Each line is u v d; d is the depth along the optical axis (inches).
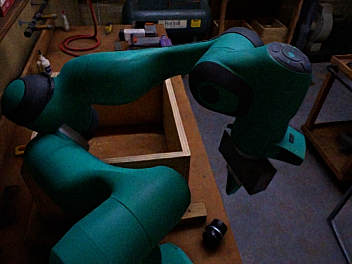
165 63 22.55
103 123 44.72
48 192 20.13
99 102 22.67
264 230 70.47
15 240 30.68
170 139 37.64
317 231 70.87
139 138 43.51
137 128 45.23
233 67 16.23
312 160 89.26
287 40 130.93
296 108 16.47
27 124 22.08
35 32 63.03
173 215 18.15
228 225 33.09
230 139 21.74
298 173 84.96
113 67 20.74
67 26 71.45
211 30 141.13
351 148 82.78
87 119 25.76
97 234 15.56
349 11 149.18
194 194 36.16
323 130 91.22
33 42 61.14
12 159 39.28
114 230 15.88
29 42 58.67
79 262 14.70
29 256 29.47
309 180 83.11
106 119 44.30
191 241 31.43
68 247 15.18
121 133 44.19
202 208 32.94
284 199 77.69
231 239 31.80
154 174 19.08
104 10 127.47
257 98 16.34
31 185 26.65
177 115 32.45
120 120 44.92
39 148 21.58
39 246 30.30
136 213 16.78
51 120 22.81
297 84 15.13
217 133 96.97
